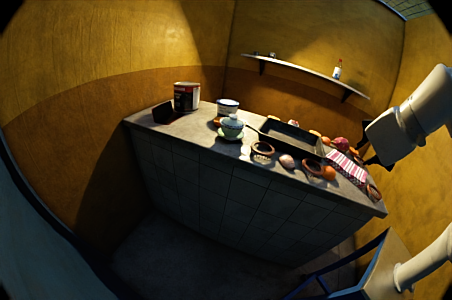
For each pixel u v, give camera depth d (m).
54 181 0.336
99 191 0.616
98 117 0.505
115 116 0.600
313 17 0.833
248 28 1.182
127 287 0.562
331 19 0.752
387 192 0.785
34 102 0.173
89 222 0.556
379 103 0.967
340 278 0.727
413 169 0.501
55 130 0.306
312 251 0.666
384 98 0.899
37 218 0.195
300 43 1.079
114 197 0.737
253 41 1.259
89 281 0.255
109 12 0.265
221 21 1.026
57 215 0.348
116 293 0.350
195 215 0.904
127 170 0.802
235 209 0.693
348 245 0.987
